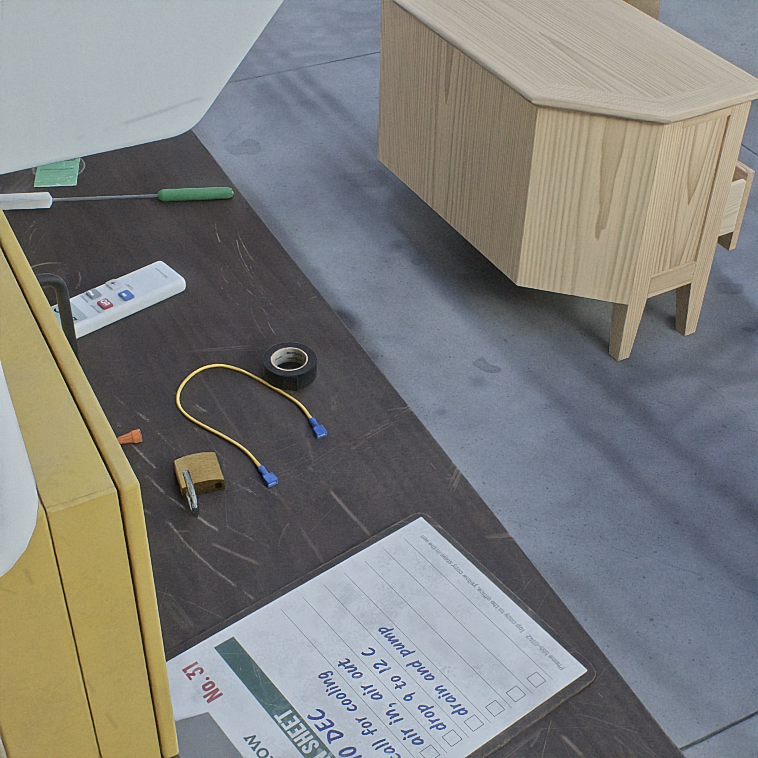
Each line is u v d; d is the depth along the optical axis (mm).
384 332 2742
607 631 2113
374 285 2879
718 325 2790
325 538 1085
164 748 746
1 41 407
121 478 604
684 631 2117
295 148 3363
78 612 636
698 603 2165
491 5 2627
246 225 1468
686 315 2717
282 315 1333
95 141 445
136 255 1415
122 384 1239
